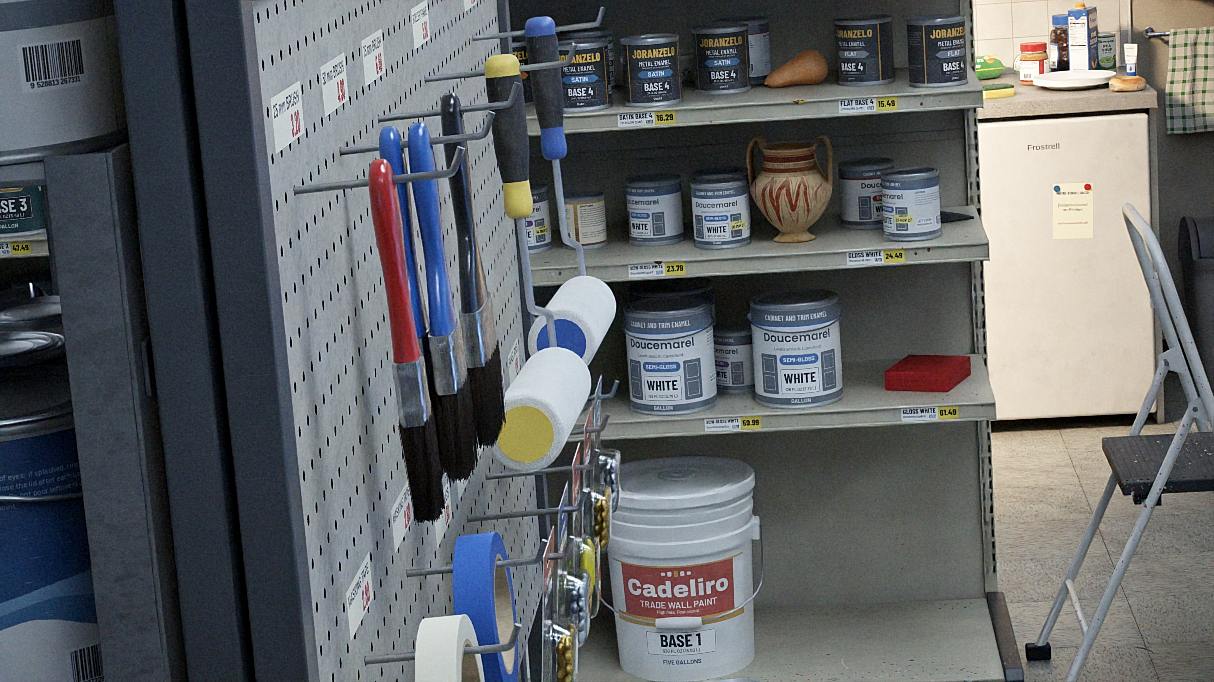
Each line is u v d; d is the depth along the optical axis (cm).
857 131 516.2
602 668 506.9
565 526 210.7
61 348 203.3
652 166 520.5
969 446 528.3
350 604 156.6
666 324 485.9
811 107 473.8
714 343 503.2
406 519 178.7
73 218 134.7
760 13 512.6
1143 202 688.8
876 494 531.7
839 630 519.1
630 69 478.7
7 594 146.3
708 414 488.3
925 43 474.8
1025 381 701.2
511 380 242.4
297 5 150.8
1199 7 738.3
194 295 135.2
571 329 219.2
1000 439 700.9
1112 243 691.7
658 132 519.0
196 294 135.2
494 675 173.9
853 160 503.2
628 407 498.3
